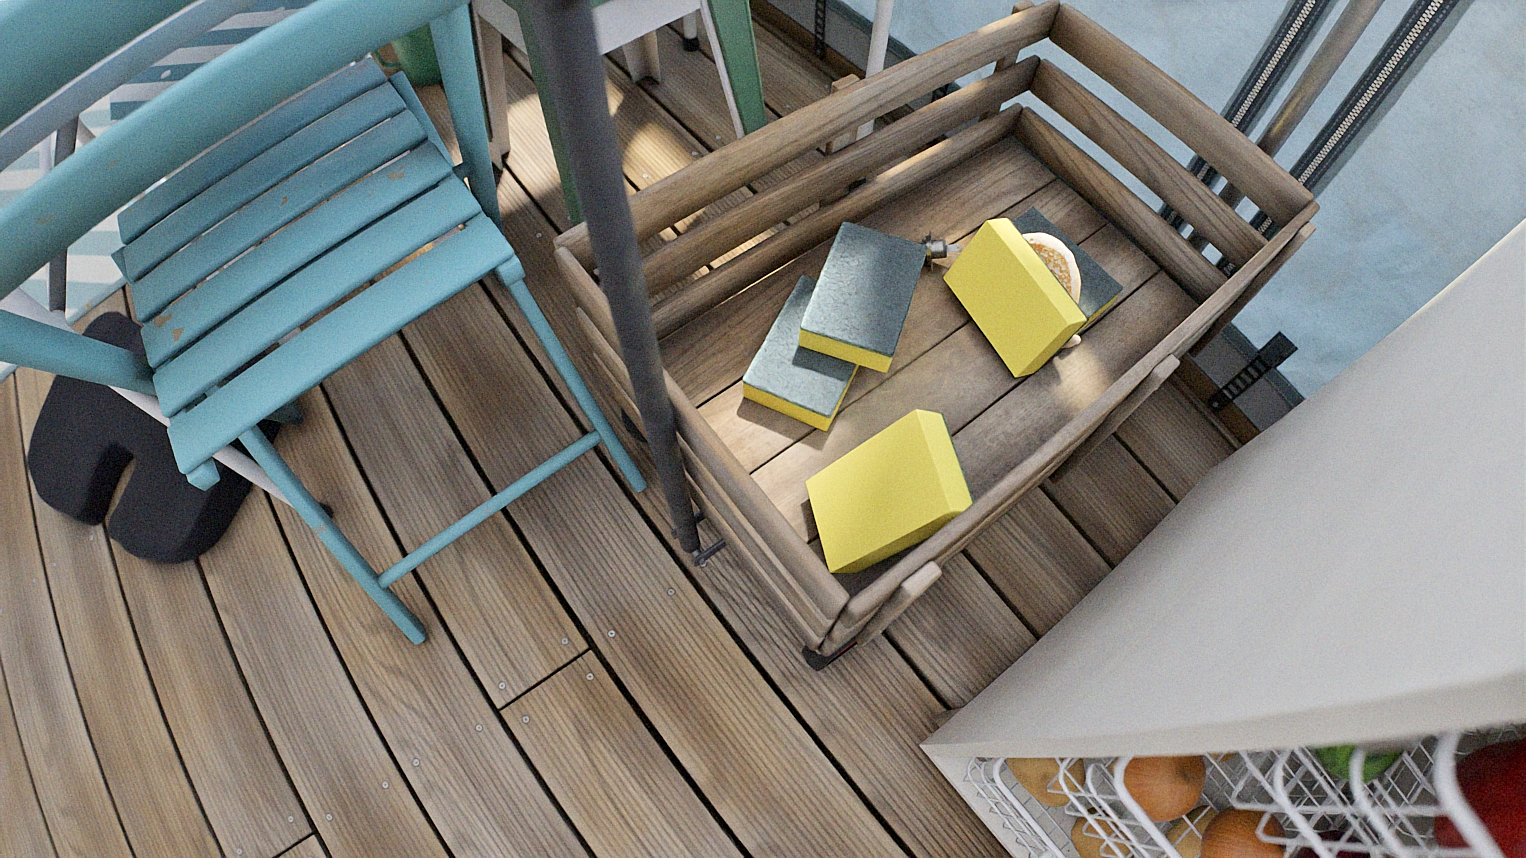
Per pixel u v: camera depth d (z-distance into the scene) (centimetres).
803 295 79.0
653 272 69.3
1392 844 18.0
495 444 98.9
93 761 77.6
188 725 81.1
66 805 74.5
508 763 81.7
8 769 75.5
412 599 89.8
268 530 93.2
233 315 59.7
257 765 79.7
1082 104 80.8
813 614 54.7
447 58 46.2
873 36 90.1
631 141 122.8
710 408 77.5
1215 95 71.8
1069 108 82.9
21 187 125.2
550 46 22.6
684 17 126.6
